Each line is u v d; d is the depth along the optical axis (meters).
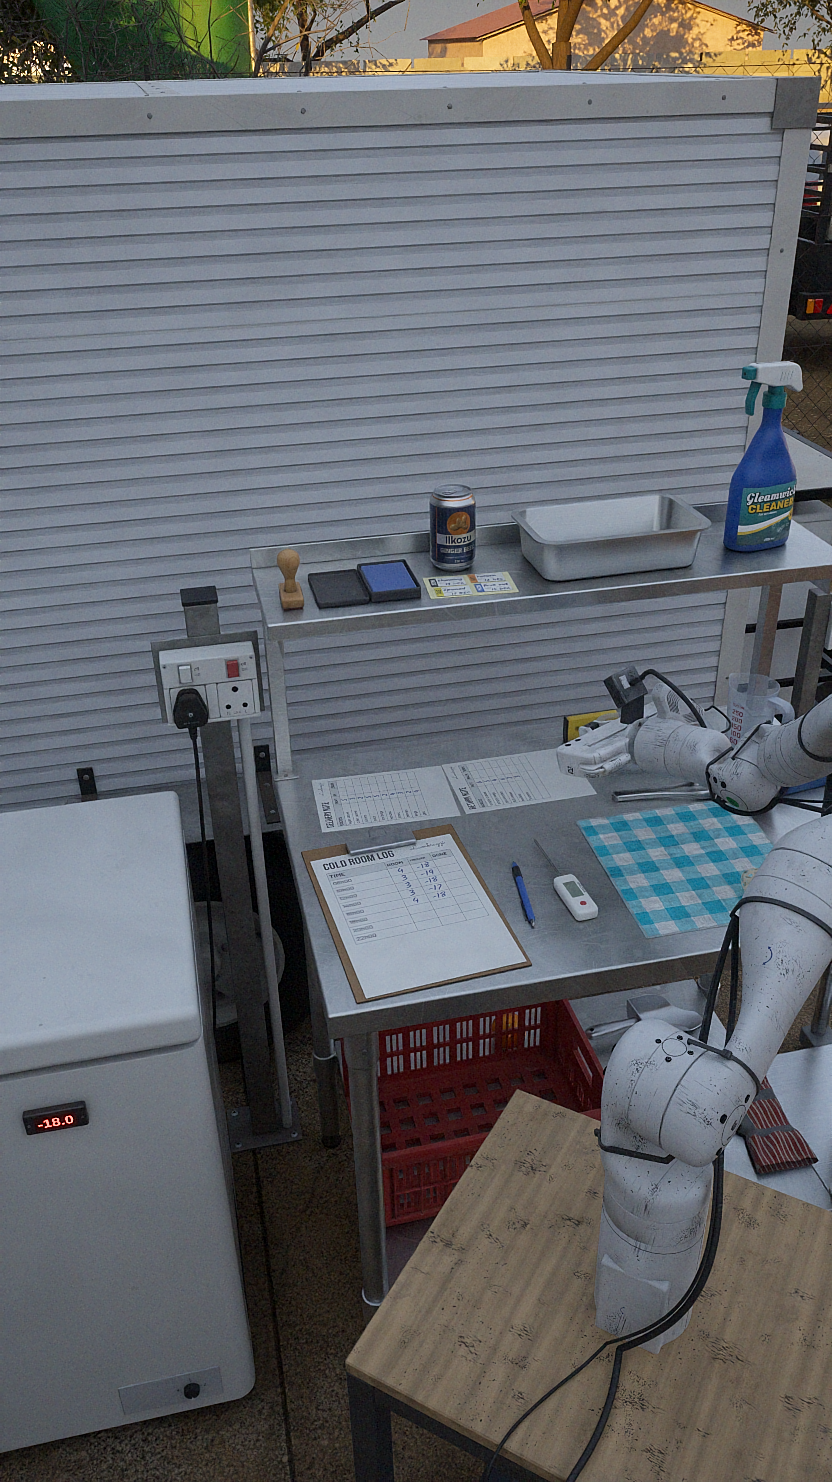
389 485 2.122
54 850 1.718
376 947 1.512
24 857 1.705
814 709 1.207
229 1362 1.782
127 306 1.879
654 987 2.331
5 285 1.825
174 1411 1.812
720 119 1.937
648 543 1.667
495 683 2.377
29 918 1.583
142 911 1.592
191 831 2.183
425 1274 1.153
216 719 1.801
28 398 1.914
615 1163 0.998
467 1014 1.460
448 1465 1.783
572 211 1.957
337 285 1.933
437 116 1.838
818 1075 2.336
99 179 1.782
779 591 1.922
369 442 2.076
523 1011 2.100
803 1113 2.254
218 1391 1.809
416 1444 1.811
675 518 1.769
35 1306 1.626
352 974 1.470
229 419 2.001
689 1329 1.098
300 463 2.066
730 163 1.977
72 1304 1.641
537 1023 2.134
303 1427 1.837
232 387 1.978
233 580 2.146
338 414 2.038
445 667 2.333
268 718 2.302
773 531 1.750
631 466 2.207
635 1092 0.948
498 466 2.150
